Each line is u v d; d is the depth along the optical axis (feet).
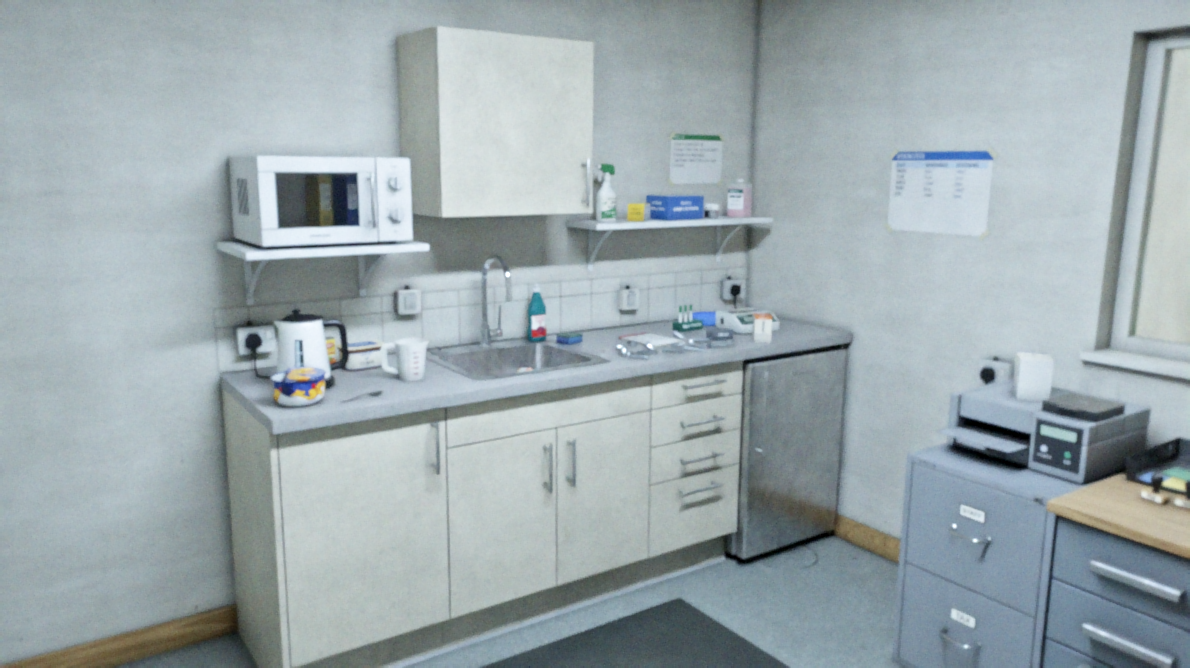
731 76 12.890
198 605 9.775
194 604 9.749
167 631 9.584
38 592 8.874
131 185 8.752
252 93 9.242
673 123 12.426
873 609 10.633
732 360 10.905
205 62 8.949
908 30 10.976
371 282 10.295
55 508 8.836
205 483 9.605
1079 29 9.322
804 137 12.505
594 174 11.811
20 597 8.794
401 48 9.912
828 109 12.108
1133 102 9.136
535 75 9.859
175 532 9.513
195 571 9.697
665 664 9.391
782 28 12.644
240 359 9.585
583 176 10.431
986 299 10.471
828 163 12.199
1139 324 14.252
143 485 9.257
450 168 9.459
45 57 8.201
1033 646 8.206
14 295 8.357
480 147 9.619
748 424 11.277
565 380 9.525
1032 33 9.726
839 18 11.813
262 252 8.344
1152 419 9.112
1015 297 10.175
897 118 11.225
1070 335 9.705
